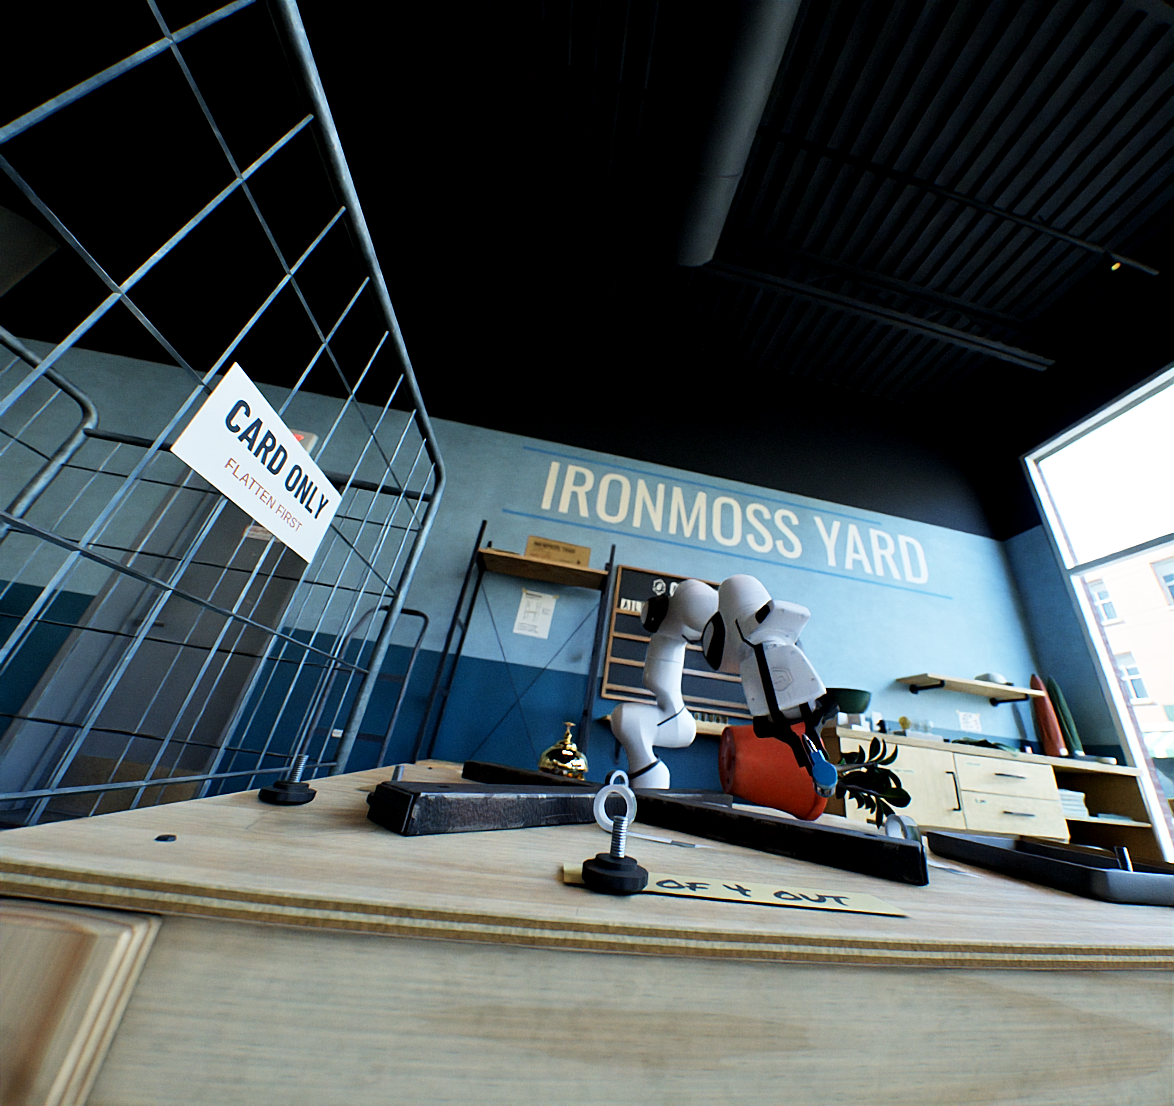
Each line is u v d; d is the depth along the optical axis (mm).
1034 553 3206
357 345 3139
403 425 2915
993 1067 173
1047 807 1940
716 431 3406
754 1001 168
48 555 2193
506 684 2336
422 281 3507
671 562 2834
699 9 1448
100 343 2777
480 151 2670
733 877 251
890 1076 165
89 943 125
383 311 503
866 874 302
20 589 2105
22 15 2203
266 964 144
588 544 2781
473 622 2444
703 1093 153
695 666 2551
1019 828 1876
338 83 2427
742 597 680
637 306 3516
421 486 2745
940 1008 179
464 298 3545
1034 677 2803
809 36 2042
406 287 3484
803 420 3647
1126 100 2040
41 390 2567
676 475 3147
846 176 2543
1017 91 2091
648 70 2229
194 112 2581
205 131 2704
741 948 169
